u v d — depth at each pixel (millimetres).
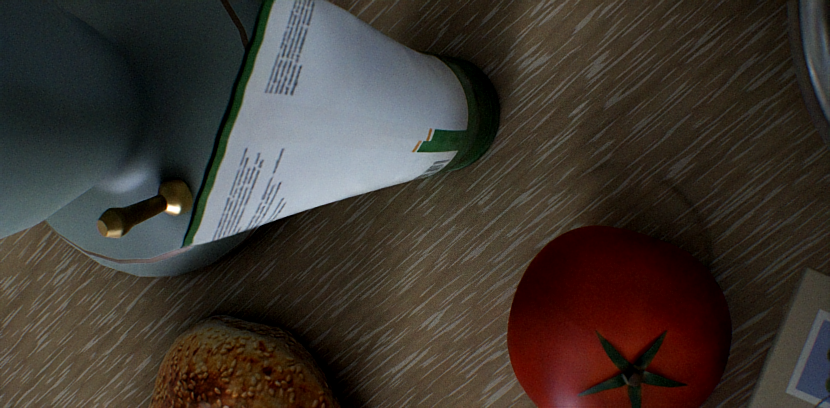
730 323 289
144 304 404
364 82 256
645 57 320
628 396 282
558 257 287
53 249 419
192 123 346
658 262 280
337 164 261
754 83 308
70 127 284
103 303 412
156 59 345
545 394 289
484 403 352
